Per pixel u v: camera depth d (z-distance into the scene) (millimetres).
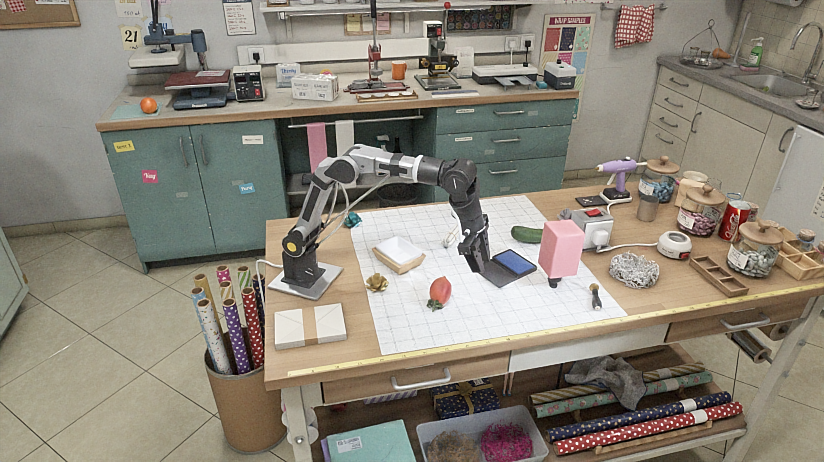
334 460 1612
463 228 1149
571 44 3491
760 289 1416
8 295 2483
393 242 1528
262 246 3027
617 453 1712
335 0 2888
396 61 3119
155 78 3004
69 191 3232
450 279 1444
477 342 1237
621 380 1881
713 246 1598
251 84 2698
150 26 2688
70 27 2792
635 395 1863
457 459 1673
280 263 1504
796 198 2755
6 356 2407
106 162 3196
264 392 1868
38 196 3202
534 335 1258
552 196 1867
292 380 1147
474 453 1650
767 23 3456
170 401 2203
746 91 3005
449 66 3020
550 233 1321
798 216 2755
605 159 4038
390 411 1854
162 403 2193
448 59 2998
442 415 1769
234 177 2780
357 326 1281
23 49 2791
